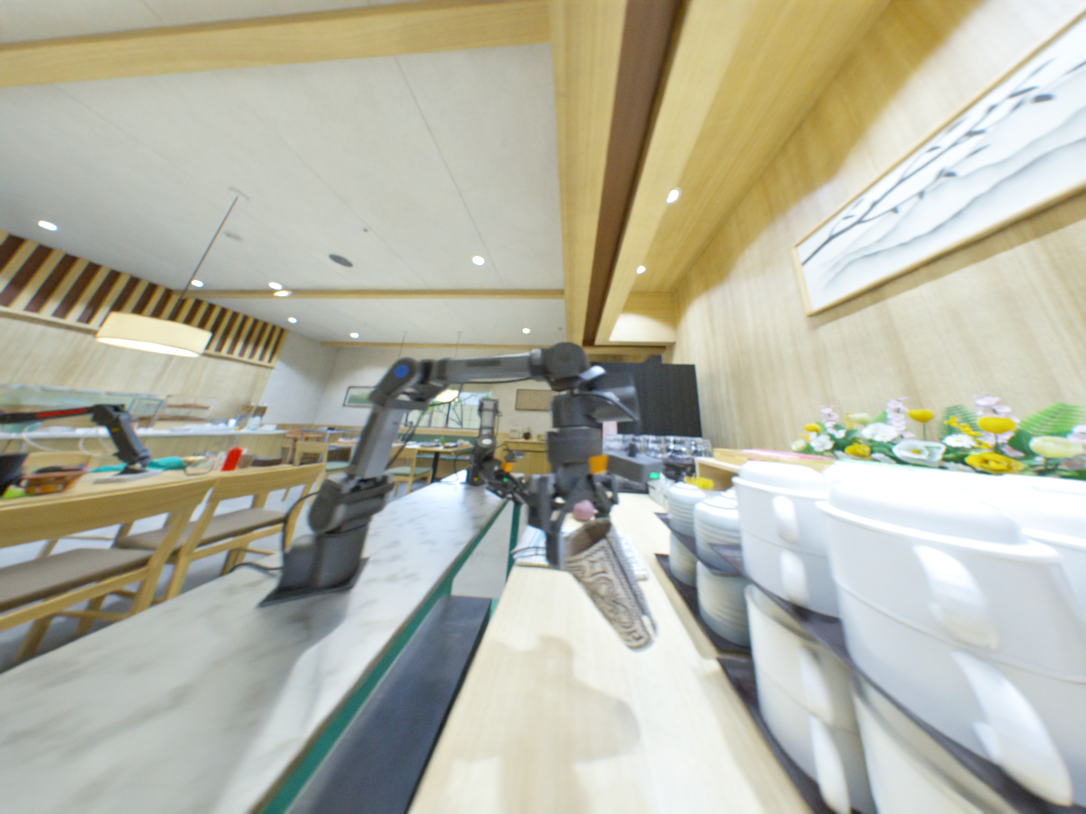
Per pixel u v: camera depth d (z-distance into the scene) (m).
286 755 0.165
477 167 1.359
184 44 0.904
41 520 0.680
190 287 2.817
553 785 0.167
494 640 0.276
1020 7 0.488
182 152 1.348
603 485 0.315
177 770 0.156
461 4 0.801
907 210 0.633
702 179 1.207
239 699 0.196
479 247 1.975
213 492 1.035
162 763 0.159
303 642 0.248
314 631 0.261
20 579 0.769
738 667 0.249
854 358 0.749
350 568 0.346
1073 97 0.424
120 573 0.911
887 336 0.672
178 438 2.592
